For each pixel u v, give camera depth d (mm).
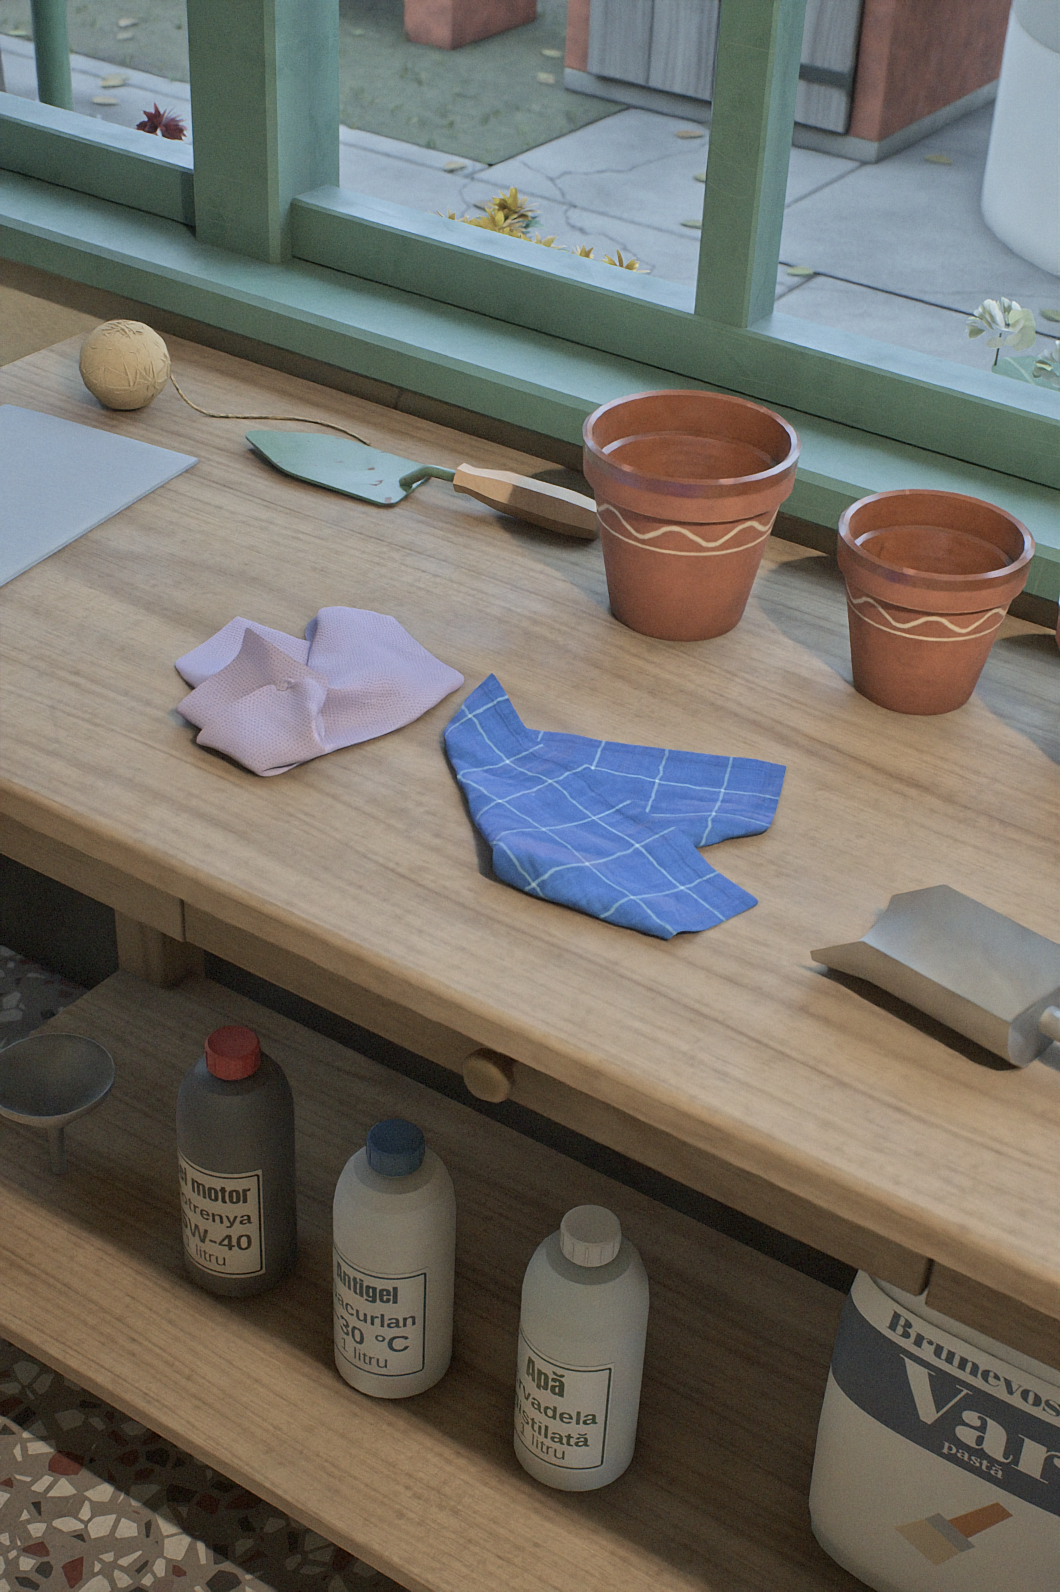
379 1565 1580
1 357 2008
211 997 2073
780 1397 1710
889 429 1586
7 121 1941
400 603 1484
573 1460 1601
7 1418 1908
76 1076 1858
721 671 1430
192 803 1279
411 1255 1603
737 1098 1092
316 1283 1784
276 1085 1685
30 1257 1793
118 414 1706
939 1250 1034
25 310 1962
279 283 1782
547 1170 1904
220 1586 1780
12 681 1379
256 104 1751
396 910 1205
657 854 1247
